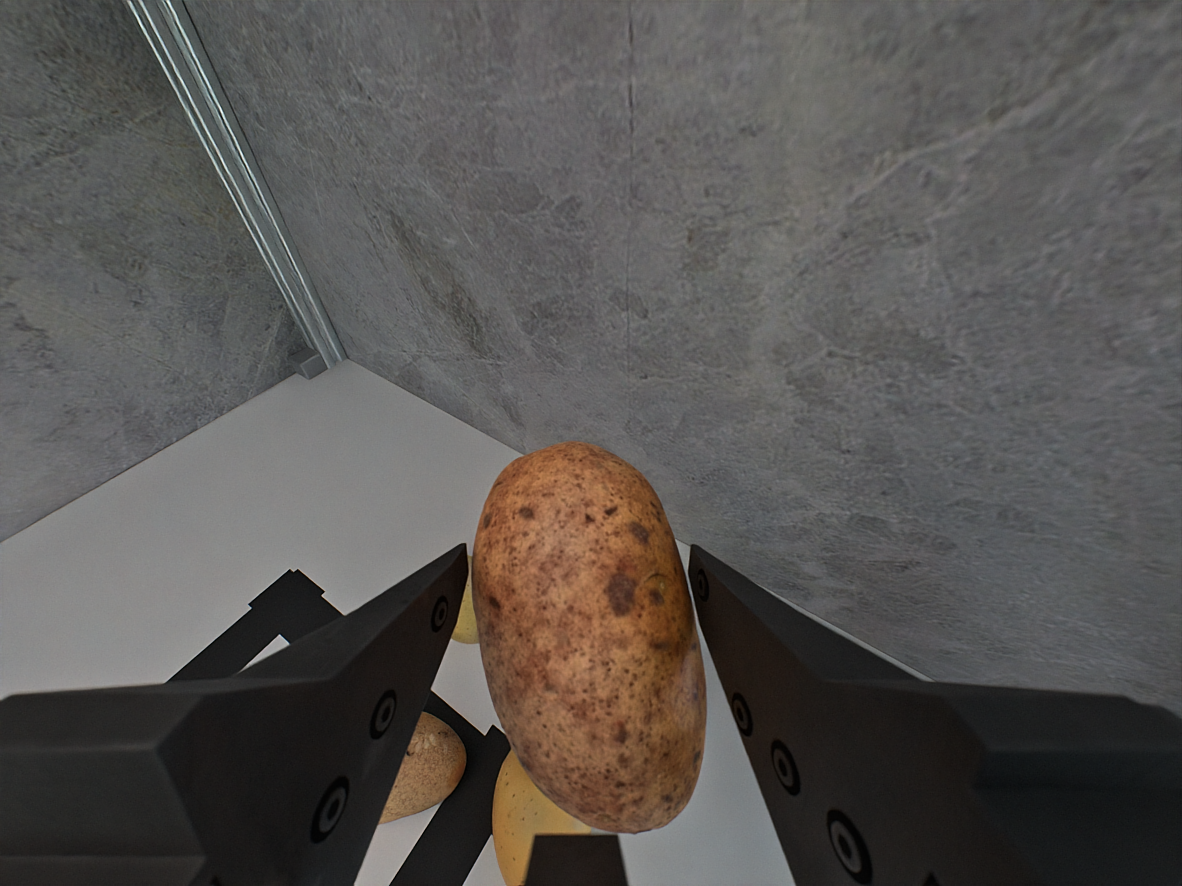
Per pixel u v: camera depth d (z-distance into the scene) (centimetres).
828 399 25.3
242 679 6.4
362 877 26.7
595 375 34.7
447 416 53.1
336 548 40.8
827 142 18.0
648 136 21.5
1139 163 14.2
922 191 17.4
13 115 30.1
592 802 9.7
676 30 18.3
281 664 6.9
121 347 40.5
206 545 40.2
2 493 37.9
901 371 22.2
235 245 44.6
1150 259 15.4
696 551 11.6
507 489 12.2
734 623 9.3
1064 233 16.1
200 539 40.6
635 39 19.2
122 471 44.8
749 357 26.3
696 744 10.4
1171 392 17.3
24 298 34.2
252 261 46.6
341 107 30.9
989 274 17.9
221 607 36.7
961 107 15.4
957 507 25.3
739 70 18.0
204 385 47.9
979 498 24.3
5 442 36.7
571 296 30.8
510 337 37.4
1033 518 23.4
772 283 22.8
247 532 41.3
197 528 41.3
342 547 40.9
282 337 53.0
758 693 8.5
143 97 34.9
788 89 17.6
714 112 19.4
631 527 11.0
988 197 16.5
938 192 17.2
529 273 31.5
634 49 19.5
